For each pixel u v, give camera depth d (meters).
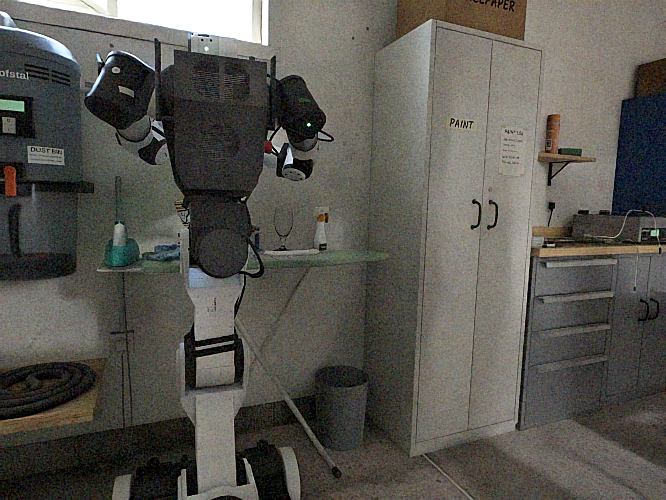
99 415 1.740
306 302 2.056
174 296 1.808
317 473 1.721
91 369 1.526
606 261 2.155
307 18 1.910
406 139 1.817
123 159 1.676
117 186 1.655
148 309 1.772
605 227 2.470
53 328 1.641
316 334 2.096
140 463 1.754
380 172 2.021
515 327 2.008
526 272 1.998
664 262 2.430
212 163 0.974
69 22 1.548
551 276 2.055
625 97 2.824
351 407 1.850
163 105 1.000
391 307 1.953
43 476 1.657
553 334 2.054
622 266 2.281
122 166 1.677
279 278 1.988
